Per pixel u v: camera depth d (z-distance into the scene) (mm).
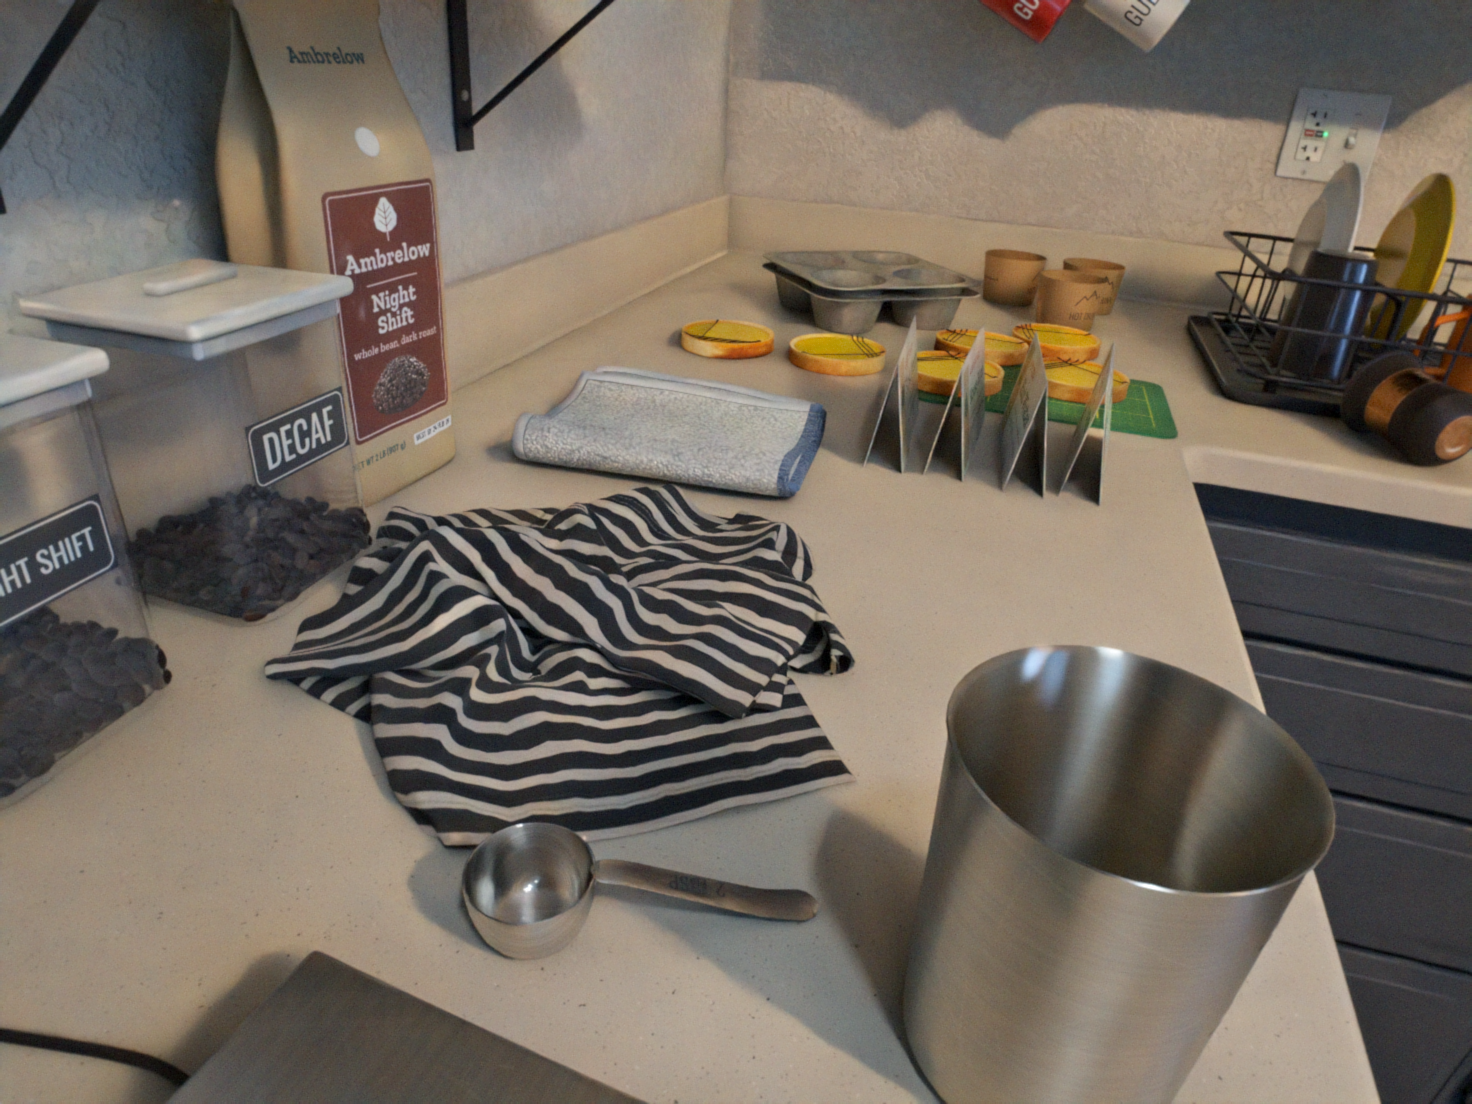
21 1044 264
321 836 350
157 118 506
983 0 1081
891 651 485
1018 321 1166
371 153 532
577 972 304
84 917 309
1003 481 688
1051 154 1295
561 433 651
